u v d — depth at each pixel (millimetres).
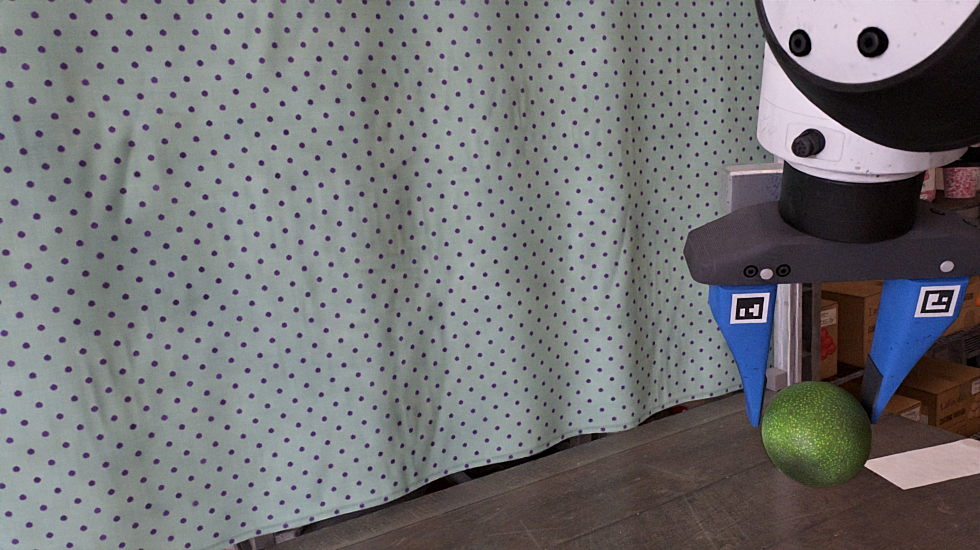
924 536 711
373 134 797
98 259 685
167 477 747
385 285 828
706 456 912
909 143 190
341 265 797
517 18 863
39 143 646
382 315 829
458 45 831
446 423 907
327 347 805
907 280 352
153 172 702
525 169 896
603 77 916
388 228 823
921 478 817
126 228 697
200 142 721
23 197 646
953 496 777
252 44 723
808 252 335
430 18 818
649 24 955
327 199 780
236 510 794
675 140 1002
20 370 665
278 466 804
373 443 843
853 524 740
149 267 712
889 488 803
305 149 762
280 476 807
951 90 163
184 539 764
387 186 816
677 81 988
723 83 1018
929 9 155
